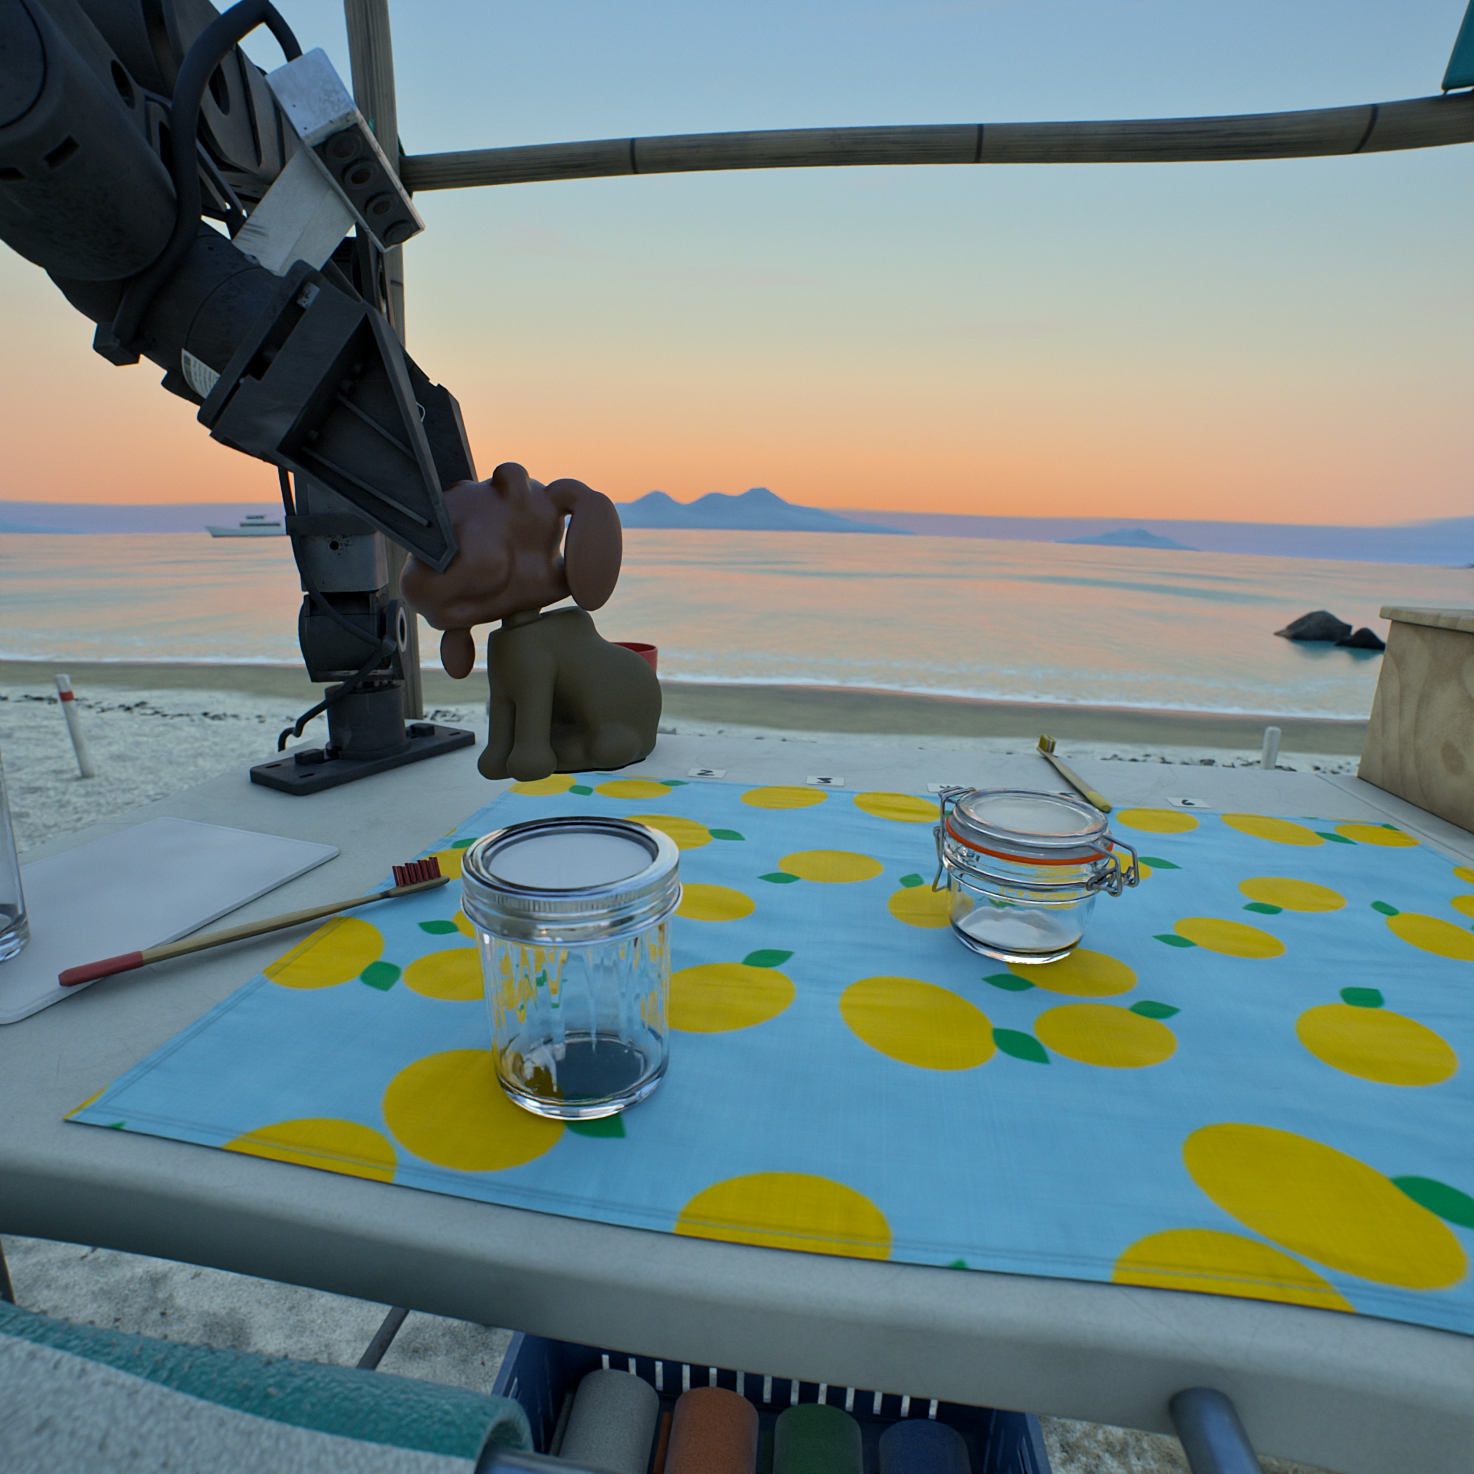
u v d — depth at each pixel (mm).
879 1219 229
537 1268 213
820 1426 768
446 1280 220
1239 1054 305
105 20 285
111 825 514
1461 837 550
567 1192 236
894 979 364
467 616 320
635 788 625
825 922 417
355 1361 914
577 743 364
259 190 400
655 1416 807
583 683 358
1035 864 352
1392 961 375
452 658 338
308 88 269
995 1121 271
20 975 329
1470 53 594
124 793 2919
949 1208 233
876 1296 204
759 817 569
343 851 489
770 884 462
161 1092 266
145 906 396
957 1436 771
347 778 620
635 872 266
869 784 652
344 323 265
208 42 269
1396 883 466
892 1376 205
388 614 620
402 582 313
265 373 265
